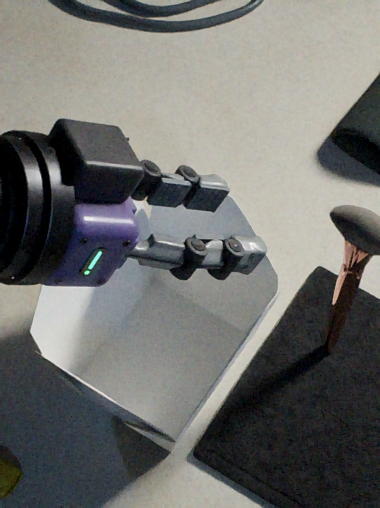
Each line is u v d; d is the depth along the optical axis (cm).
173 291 81.2
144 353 78.9
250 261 54.5
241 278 75.1
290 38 92.3
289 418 76.8
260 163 86.5
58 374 71.8
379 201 85.4
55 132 46.0
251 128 88.0
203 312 80.5
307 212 84.7
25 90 89.0
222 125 88.0
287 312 80.4
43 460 75.2
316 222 84.3
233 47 91.6
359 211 62.9
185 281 79.4
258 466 75.2
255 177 85.9
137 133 87.4
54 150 45.4
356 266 66.2
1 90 88.9
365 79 90.6
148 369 78.4
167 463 75.5
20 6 93.0
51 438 76.0
